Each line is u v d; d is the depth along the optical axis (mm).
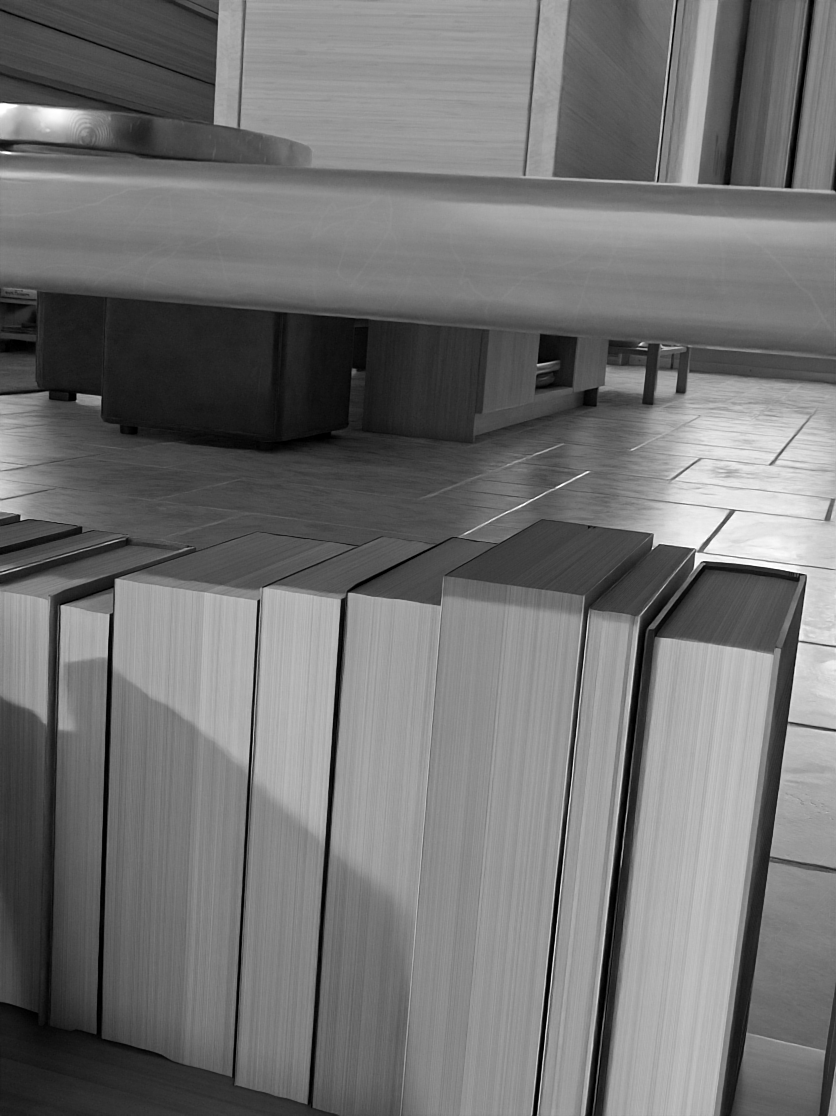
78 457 2564
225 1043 534
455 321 252
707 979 456
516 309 246
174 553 616
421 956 483
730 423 4408
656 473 2979
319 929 507
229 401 2835
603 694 446
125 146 282
